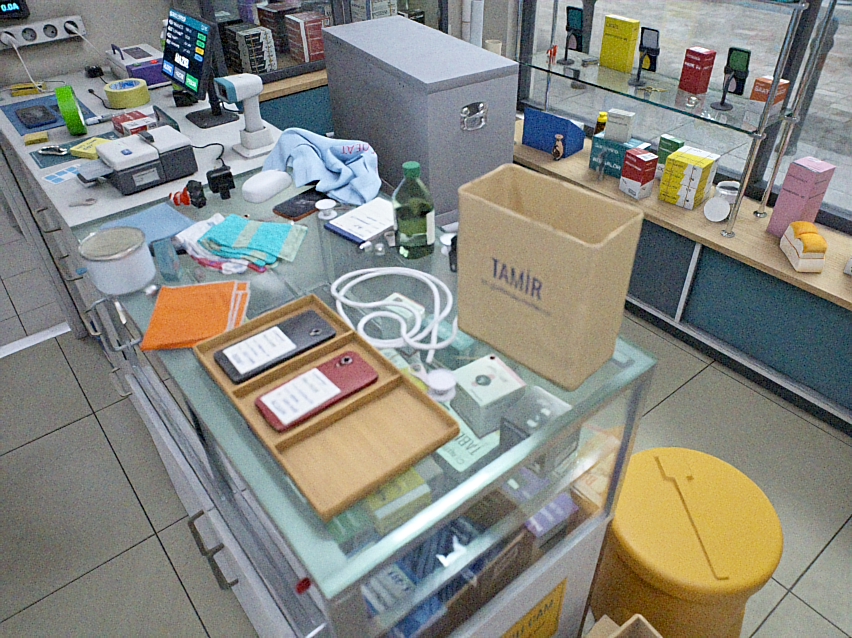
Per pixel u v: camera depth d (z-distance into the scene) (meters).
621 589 1.368
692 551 1.251
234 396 0.834
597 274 0.723
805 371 1.985
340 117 1.924
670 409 2.083
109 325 1.456
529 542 1.066
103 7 1.985
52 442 2.040
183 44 1.541
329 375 0.857
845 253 1.943
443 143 1.524
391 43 1.677
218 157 1.412
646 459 1.432
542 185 0.842
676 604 1.268
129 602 1.609
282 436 0.786
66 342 2.438
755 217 2.129
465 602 0.987
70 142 1.557
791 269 1.883
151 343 0.931
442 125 1.495
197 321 0.972
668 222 2.120
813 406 2.030
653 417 2.058
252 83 1.384
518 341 0.861
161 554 1.714
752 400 2.106
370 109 1.718
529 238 0.757
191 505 1.454
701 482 1.379
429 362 0.883
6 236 3.093
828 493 1.812
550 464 0.928
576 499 1.126
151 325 0.963
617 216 0.780
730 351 2.151
